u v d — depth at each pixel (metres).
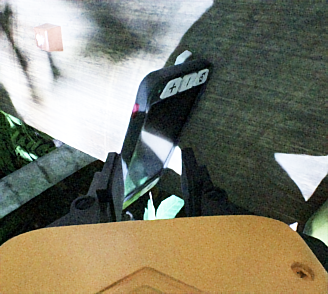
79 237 0.075
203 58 0.190
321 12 0.139
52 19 0.262
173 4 0.184
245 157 0.207
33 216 1.623
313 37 0.146
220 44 0.178
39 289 0.061
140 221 0.080
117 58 0.236
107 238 0.075
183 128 0.222
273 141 0.188
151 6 0.194
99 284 0.061
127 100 0.253
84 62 0.264
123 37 0.222
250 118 0.190
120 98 0.258
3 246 0.074
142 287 0.061
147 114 0.149
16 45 0.321
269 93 0.174
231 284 0.060
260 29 0.160
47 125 0.365
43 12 0.265
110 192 0.119
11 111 0.414
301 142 0.177
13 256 0.070
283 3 0.147
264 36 0.160
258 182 0.210
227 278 0.062
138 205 1.303
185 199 0.141
